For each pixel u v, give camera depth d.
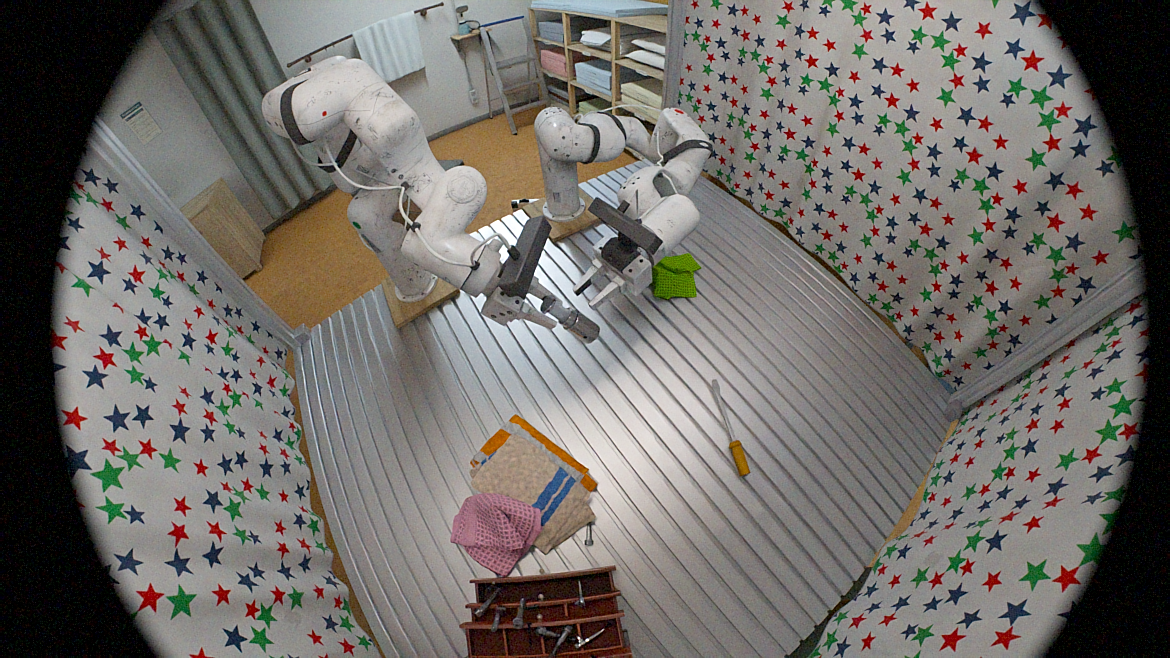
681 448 0.661
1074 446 0.230
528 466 0.583
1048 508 0.211
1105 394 0.208
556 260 0.930
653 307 0.841
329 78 0.317
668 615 0.494
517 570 0.544
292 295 2.036
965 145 0.416
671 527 0.582
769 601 0.492
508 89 2.714
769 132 0.847
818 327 0.800
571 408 0.712
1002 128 0.336
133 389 0.240
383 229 0.662
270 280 2.147
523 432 0.646
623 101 2.368
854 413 0.685
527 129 3.038
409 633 0.461
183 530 0.233
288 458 0.570
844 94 0.592
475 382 0.746
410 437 0.678
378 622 0.465
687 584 0.523
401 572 0.527
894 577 0.413
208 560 0.255
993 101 0.323
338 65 0.325
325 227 2.436
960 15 0.285
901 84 0.470
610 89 2.390
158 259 0.366
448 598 0.508
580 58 2.649
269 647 0.251
